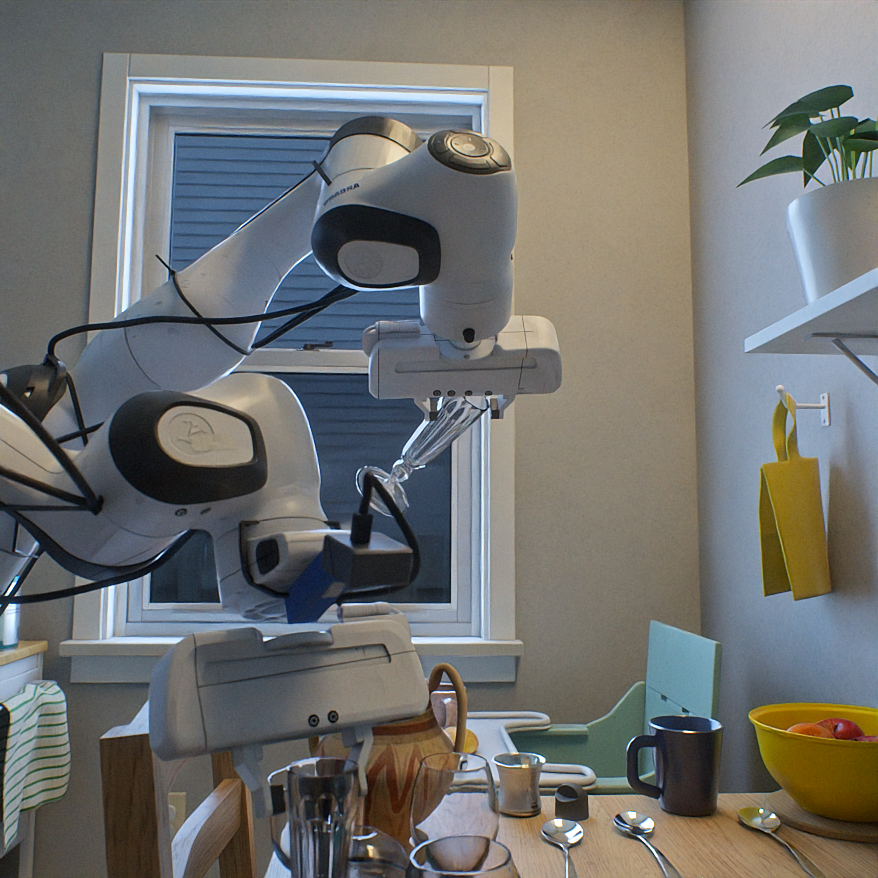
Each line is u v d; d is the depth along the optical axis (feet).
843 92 3.057
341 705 1.941
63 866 5.442
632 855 2.860
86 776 5.510
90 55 6.035
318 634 1.950
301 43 6.133
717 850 2.907
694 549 5.896
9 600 1.945
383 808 2.636
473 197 2.225
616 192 6.145
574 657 5.770
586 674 5.762
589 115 6.198
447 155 2.209
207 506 1.909
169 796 5.508
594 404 5.967
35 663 5.410
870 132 2.827
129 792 1.827
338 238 2.289
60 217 5.897
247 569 1.904
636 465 5.937
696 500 5.934
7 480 1.986
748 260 5.113
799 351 3.449
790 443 4.068
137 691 5.585
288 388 2.218
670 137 6.215
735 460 5.276
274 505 2.008
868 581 3.772
